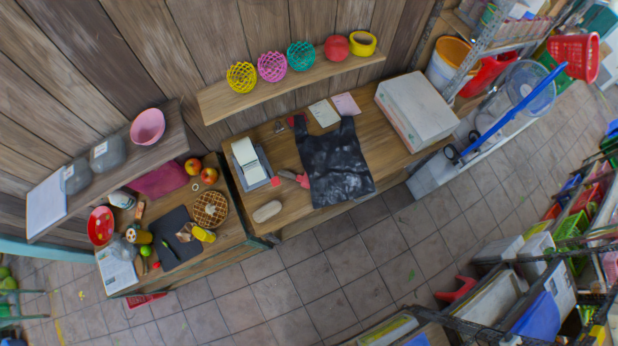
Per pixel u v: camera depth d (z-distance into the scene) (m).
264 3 0.599
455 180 1.907
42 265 1.575
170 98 0.748
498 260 1.332
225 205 1.066
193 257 0.995
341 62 0.825
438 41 1.035
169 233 1.026
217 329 1.519
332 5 0.701
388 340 1.244
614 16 0.755
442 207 1.828
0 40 0.226
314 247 1.738
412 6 0.821
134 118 0.726
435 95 1.065
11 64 0.286
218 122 1.000
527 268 1.107
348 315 1.567
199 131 0.987
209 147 1.127
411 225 1.784
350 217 1.814
